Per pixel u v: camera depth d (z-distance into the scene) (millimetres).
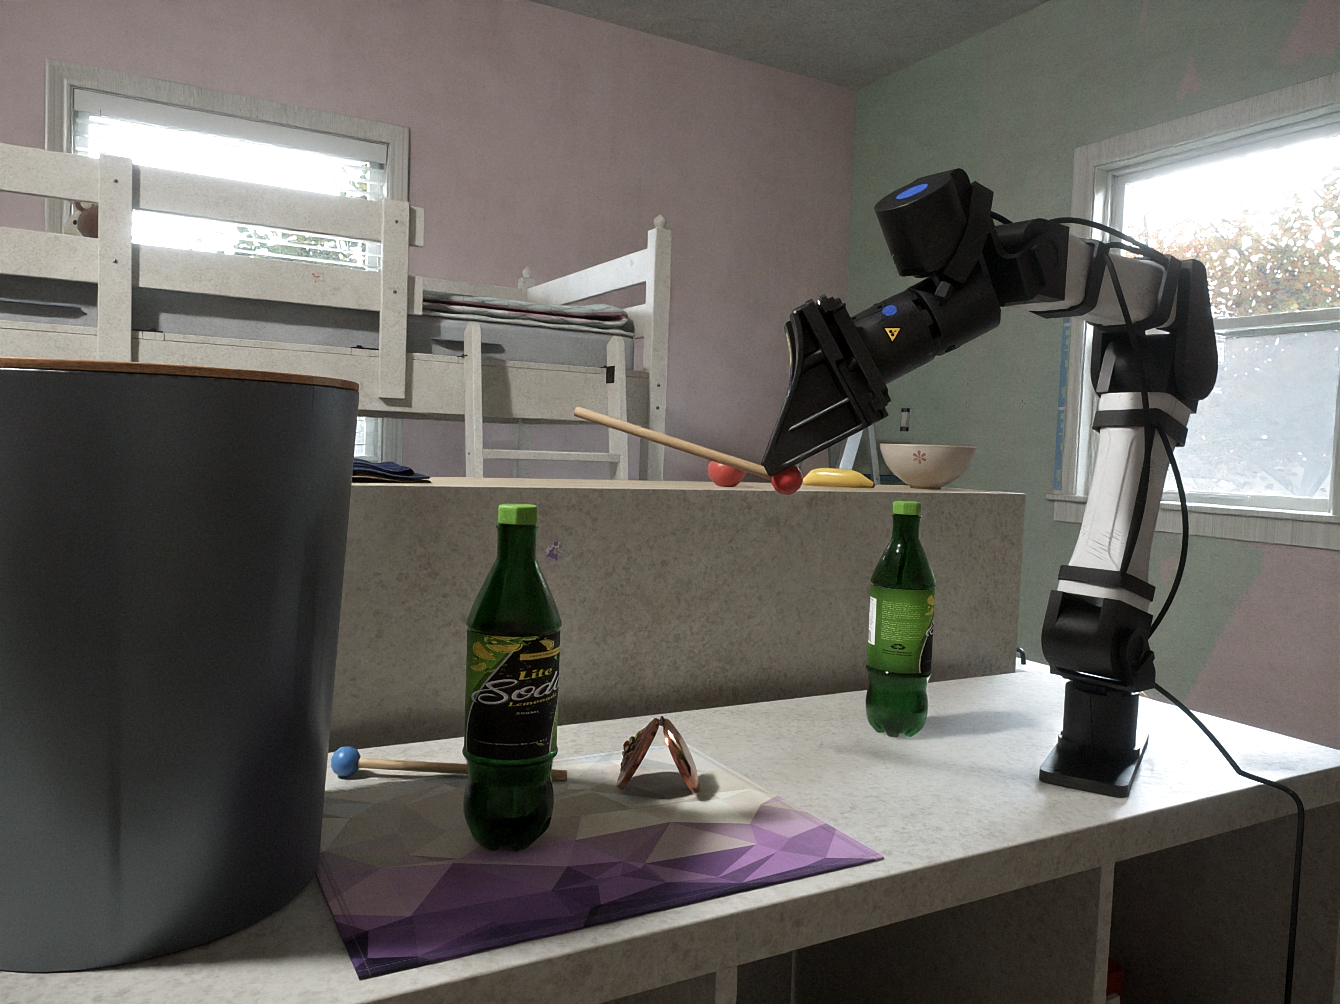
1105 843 744
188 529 481
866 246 4559
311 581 548
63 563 459
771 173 4429
